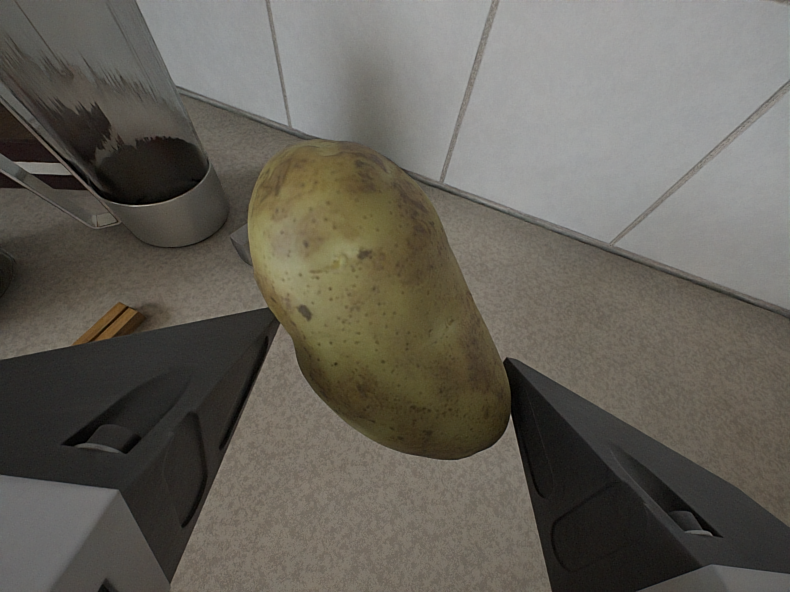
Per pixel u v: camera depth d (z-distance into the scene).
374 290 0.072
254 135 0.287
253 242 0.077
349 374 0.075
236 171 0.261
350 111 0.256
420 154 0.262
